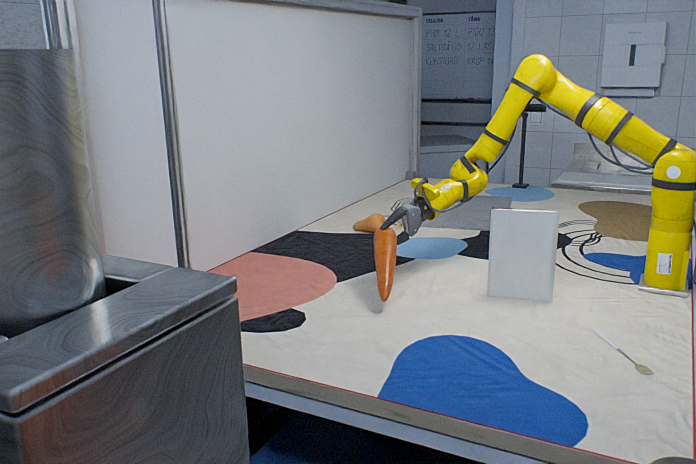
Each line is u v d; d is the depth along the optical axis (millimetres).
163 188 1539
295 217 2103
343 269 1718
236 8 1705
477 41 4598
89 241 373
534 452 958
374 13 2448
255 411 2212
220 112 1697
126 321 343
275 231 2005
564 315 1395
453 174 1700
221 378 408
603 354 1213
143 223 1494
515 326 1344
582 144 3336
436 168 4102
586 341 1269
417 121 2875
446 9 4654
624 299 1480
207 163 1674
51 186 343
